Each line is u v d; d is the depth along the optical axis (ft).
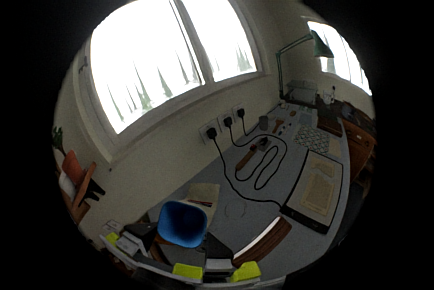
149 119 1.059
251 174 1.244
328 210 0.390
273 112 2.334
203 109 1.301
